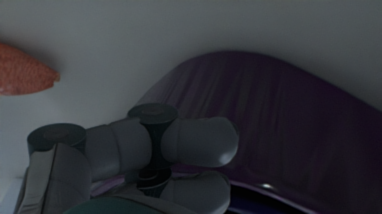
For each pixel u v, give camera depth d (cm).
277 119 21.8
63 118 33.8
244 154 20.5
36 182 13.8
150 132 16.0
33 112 34.2
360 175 21.6
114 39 27.1
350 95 24.2
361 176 21.6
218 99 22.6
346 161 21.7
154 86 27.6
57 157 14.2
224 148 15.7
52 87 31.7
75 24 27.0
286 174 20.3
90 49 28.2
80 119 33.4
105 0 25.1
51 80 29.3
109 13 25.7
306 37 23.2
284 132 21.5
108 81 29.8
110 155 15.6
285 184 19.7
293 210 21.3
